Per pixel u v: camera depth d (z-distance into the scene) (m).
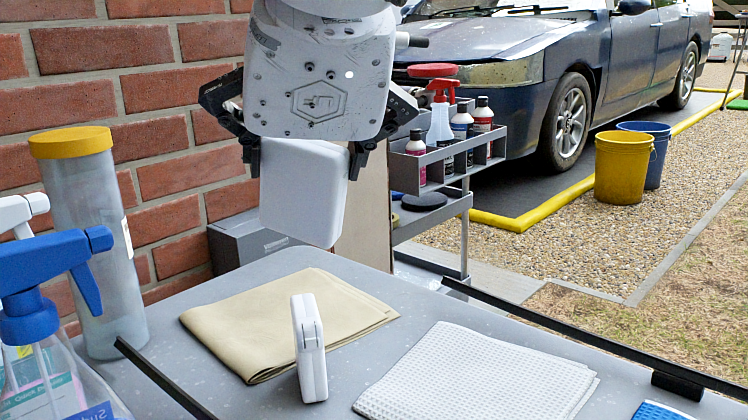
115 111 0.892
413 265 2.185
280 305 0.780
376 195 1.410
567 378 0.602
